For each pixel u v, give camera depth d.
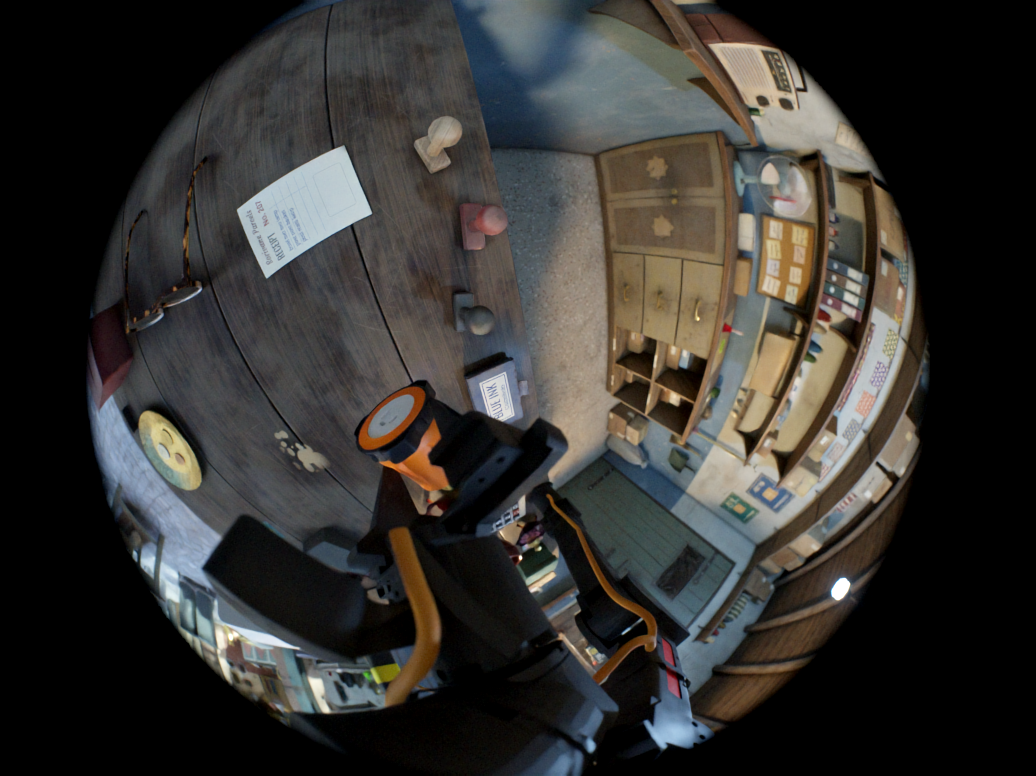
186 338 0.105
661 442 2.087
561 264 1.339
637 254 1.227
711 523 1.548
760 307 0.909
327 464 0.251
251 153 0.081
